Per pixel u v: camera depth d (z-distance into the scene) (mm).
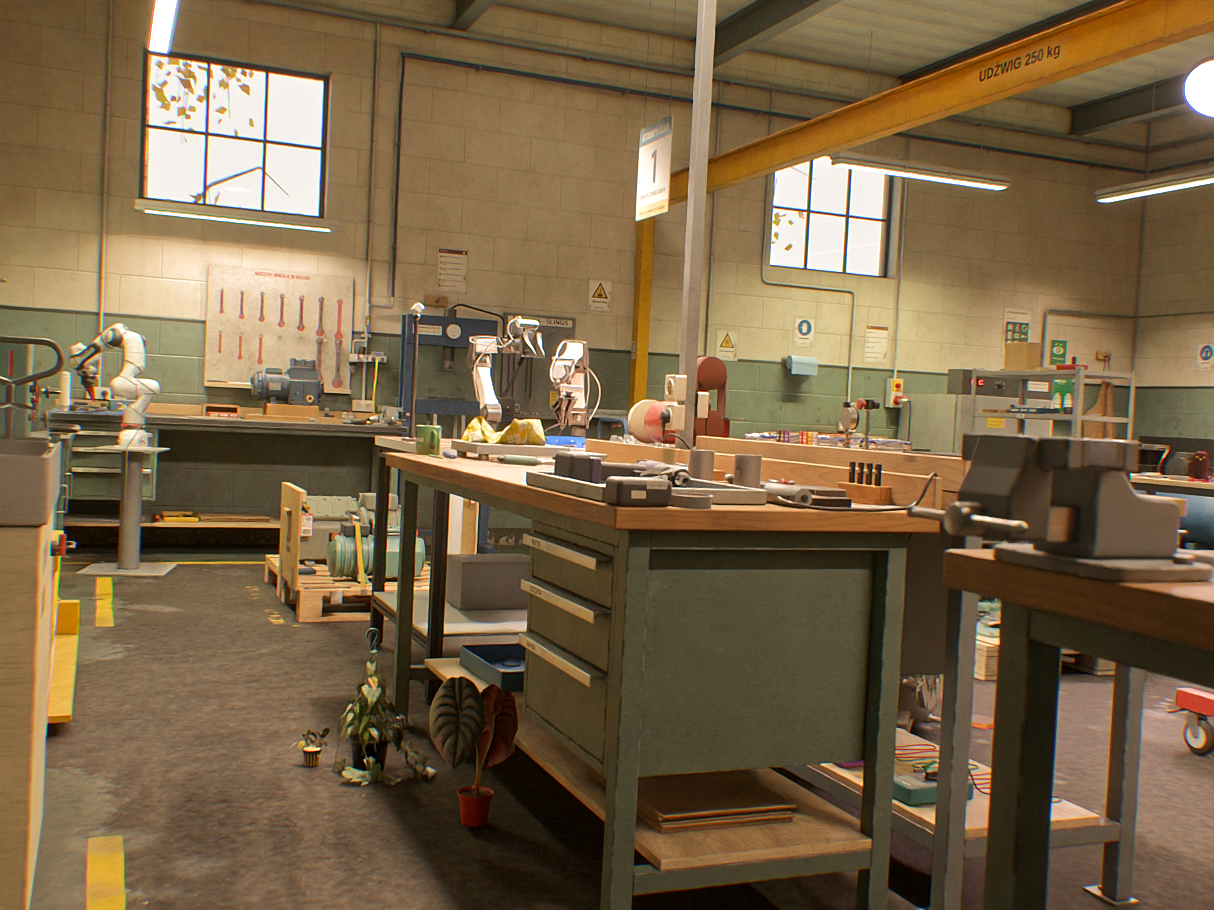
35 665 2141
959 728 2517
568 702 2467
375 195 8530
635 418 4105
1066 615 1136
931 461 2534
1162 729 4350
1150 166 11148
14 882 2146
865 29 8918
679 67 9361
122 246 7928
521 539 9081
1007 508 1089
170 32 6469
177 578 6664
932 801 2694
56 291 7795
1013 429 9749
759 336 9756
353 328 8522
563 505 2395
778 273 9791
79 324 7856
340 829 2917
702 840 2389
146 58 8039
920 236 10292
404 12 8539
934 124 10283
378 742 3330
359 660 4805
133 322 7977
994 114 10512
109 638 4994
